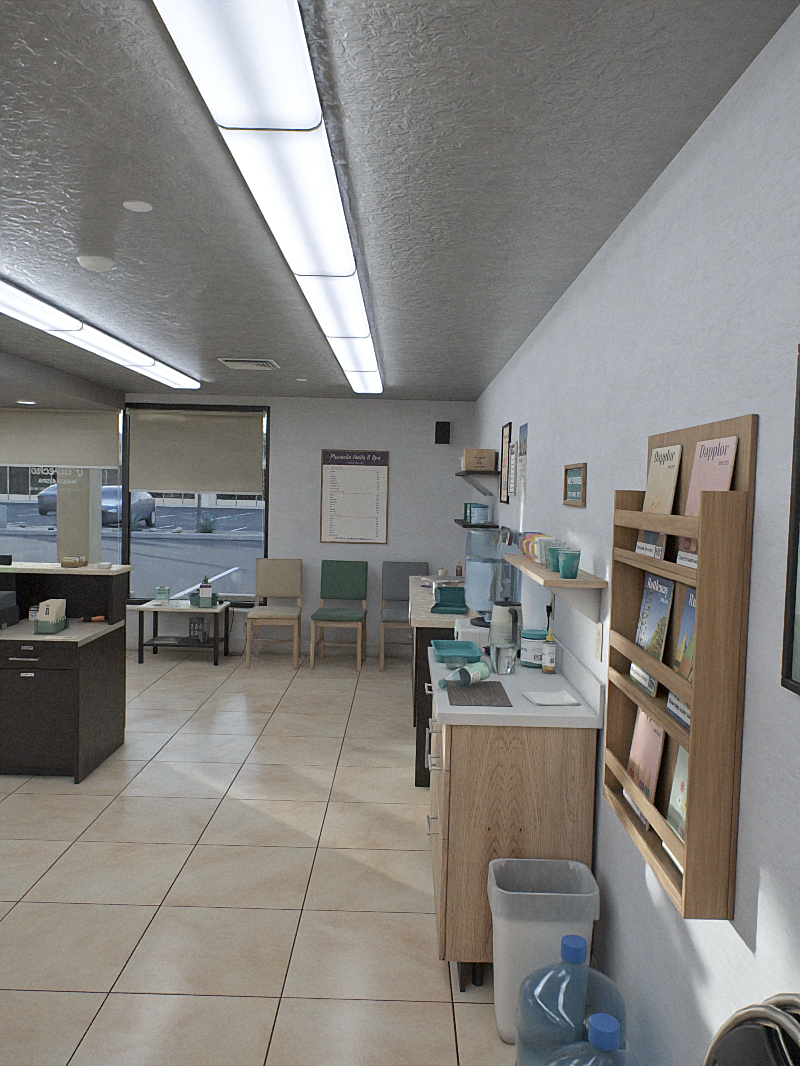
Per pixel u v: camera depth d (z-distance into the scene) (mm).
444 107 1772
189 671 6964
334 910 3099
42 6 1432
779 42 1441
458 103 1752
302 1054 2307
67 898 3134
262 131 1781
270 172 2014
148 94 1747
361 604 7744
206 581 7765
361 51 1553
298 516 7702
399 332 4340
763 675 1440
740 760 1519
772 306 1442
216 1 1306
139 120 1873
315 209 2275
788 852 1332
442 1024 2452
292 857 3528
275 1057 2292
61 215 2561
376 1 1392
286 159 1931
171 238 2773
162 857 3498
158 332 4518
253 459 7737
